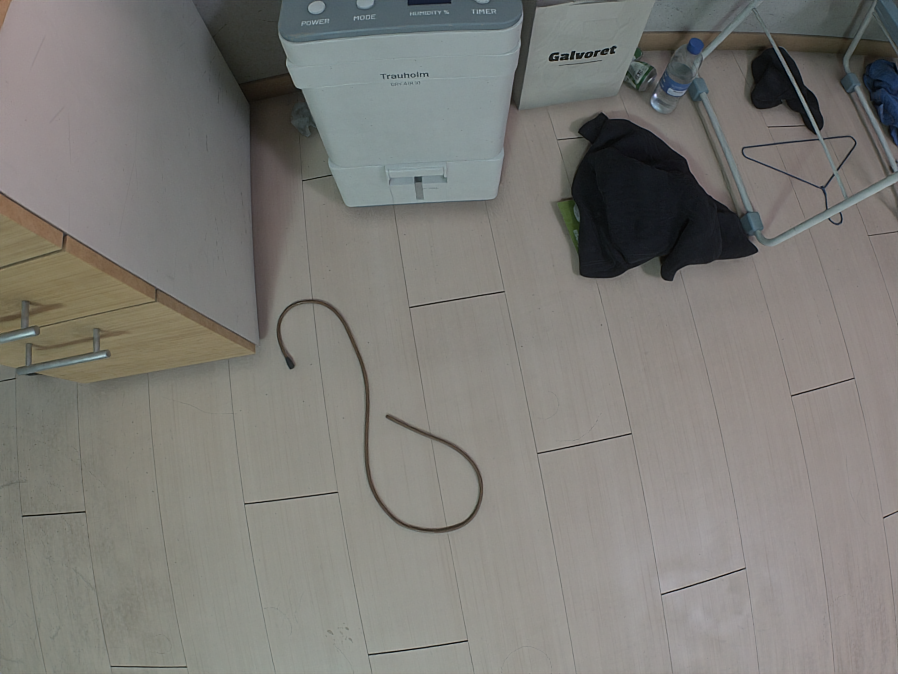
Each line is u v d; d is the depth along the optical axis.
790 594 0.853
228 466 0.911
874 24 1.051
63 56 0.407
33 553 0.857
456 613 0.855
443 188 0.934
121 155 0.521
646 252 0.951
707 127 1.087
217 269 0.788
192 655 0.824
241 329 0.859
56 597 0.838
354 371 0.954
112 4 0.497
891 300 0.995
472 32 0.554
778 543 0.878
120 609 0.839
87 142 0.452
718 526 0.888
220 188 0.842
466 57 0.597
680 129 1.083
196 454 0.915
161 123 0.630
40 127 0.375
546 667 0.830
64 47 0.408
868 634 0.825
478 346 0.966
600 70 0.997
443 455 0.920
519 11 0.548
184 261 0.668
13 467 0.897
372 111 0.694
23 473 0.895
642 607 0.855
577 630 0.846
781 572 0.864
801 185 1.057
